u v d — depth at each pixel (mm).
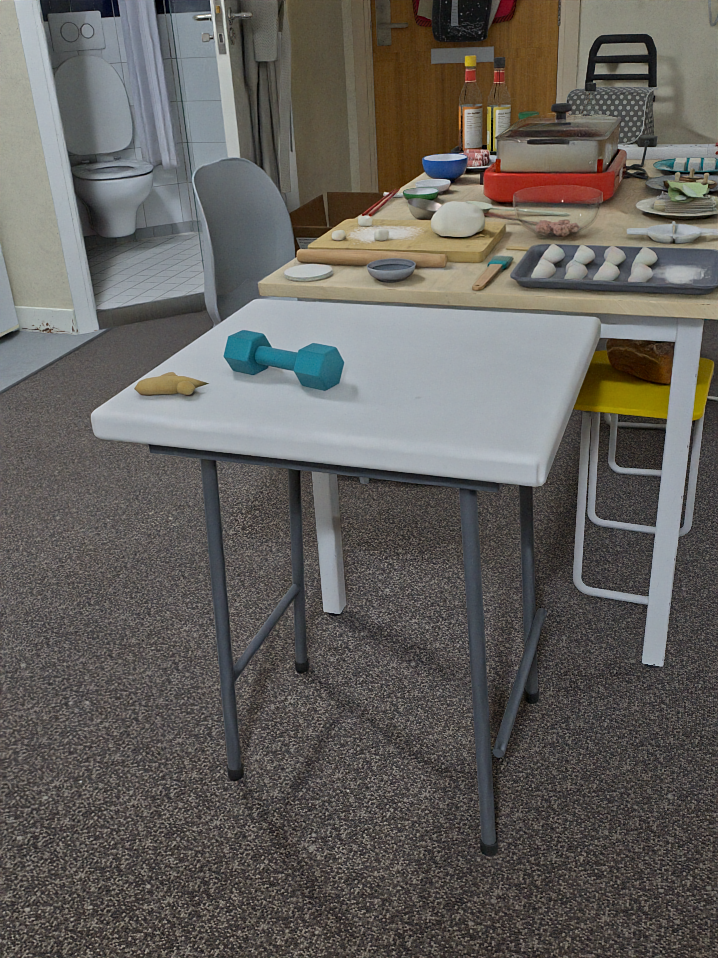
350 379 1305
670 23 3916
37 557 2333
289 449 1171
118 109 4663
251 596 2135
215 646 1978
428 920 1375
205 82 4728
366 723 1748
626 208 2061
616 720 1722
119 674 1912
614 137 2194
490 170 2148
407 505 2469
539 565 2186
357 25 4309
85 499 2591
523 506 1592
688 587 2078
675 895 1391
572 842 1485
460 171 2386
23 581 2239
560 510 2405
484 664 1315
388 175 4588
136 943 1366
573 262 1575
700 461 2603
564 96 4159
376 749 1688
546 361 1328
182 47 4686
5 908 1431
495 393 1235
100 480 2689
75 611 2118
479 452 1091
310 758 1676
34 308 3888
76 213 3699
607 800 1557
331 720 1760
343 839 1514
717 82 3956
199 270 4405
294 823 1548
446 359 1355
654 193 2183
